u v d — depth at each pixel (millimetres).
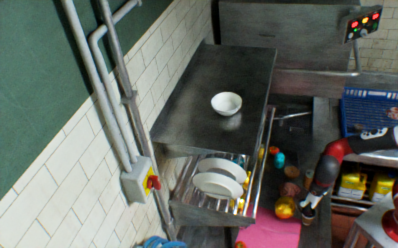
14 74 534
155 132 1114
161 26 1080
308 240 1564
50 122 629
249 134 1065
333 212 2579
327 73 1560
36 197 612
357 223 1655
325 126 2157
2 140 524
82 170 745
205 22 1561
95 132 779
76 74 689
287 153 2011
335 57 1564
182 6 1245
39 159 610
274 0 1513
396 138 1219
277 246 1558
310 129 2322
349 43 1498
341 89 1665
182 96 1267
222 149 1026
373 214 1683
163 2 1074
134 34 911
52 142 640
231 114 1134
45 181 631
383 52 2190
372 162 1928
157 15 1041
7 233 551
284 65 1677
